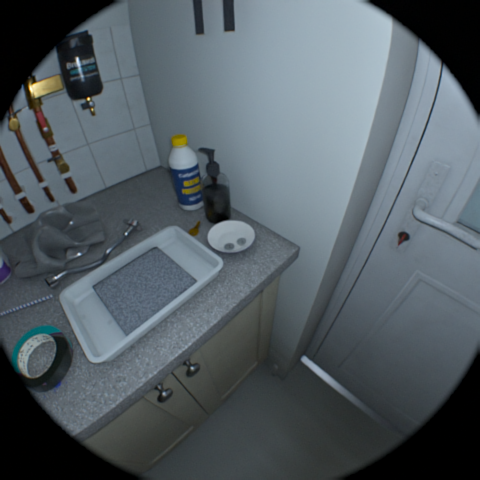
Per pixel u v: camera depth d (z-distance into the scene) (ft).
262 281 1.476
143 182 2.479
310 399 3.350
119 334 1.209
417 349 1.988
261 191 1.700
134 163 2.518
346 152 1.101
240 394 3.450
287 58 1.057
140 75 2.102
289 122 1.246
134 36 1.841
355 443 2.824
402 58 0.888
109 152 2.265
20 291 1.420
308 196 1.410
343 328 2.696
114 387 1.013
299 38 0.963
